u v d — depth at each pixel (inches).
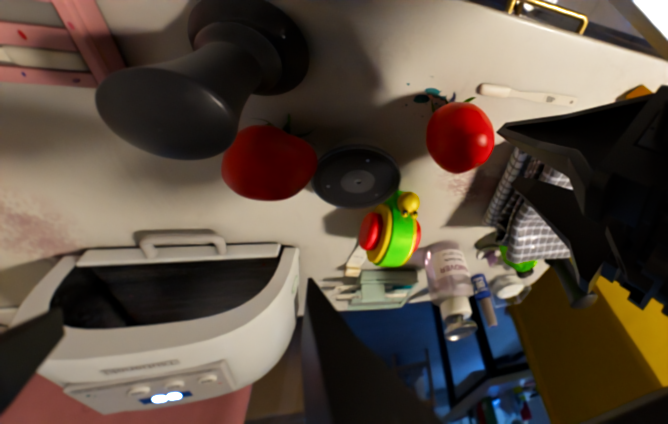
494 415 52.15
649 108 3.89
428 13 7.70
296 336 75.45
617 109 4.80
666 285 4.10
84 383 8.55
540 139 5.78
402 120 9.71
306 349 2.96
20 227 8.94
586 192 3.73
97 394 8.89
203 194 9.75
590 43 9.49
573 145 5.25
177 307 12.77
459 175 12.17
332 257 13.84
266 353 11.63
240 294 13.26
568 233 6.83
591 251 6.44
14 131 7.20
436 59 8.59
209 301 13.04
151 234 10.33
